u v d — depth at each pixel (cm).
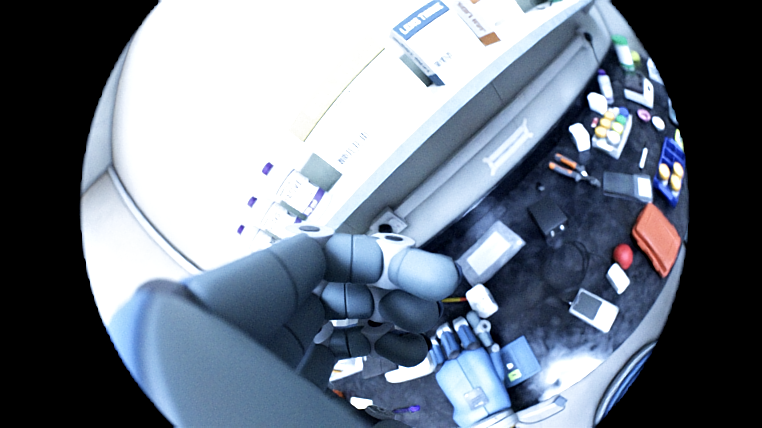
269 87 32.7
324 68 32.6
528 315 28.6
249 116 35.4
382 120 25.7
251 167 43.1
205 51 20.6
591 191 27.8
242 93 31.6
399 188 50.8
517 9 14.8
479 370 19.5
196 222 50.4
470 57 22.9
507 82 35.1
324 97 23.1
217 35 19.3
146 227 41.1
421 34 20.9
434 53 22.9
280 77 31.9
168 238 53.3
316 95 22.8
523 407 13.3
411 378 35.8
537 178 45.9
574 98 34.7
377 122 25.9
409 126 26.4
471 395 16.5
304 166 44.6
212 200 46.5
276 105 35.5
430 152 45.7
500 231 48.6
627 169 17.2
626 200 16.7
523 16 15.5
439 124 22.9
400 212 52.9
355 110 24.6
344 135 26.8
